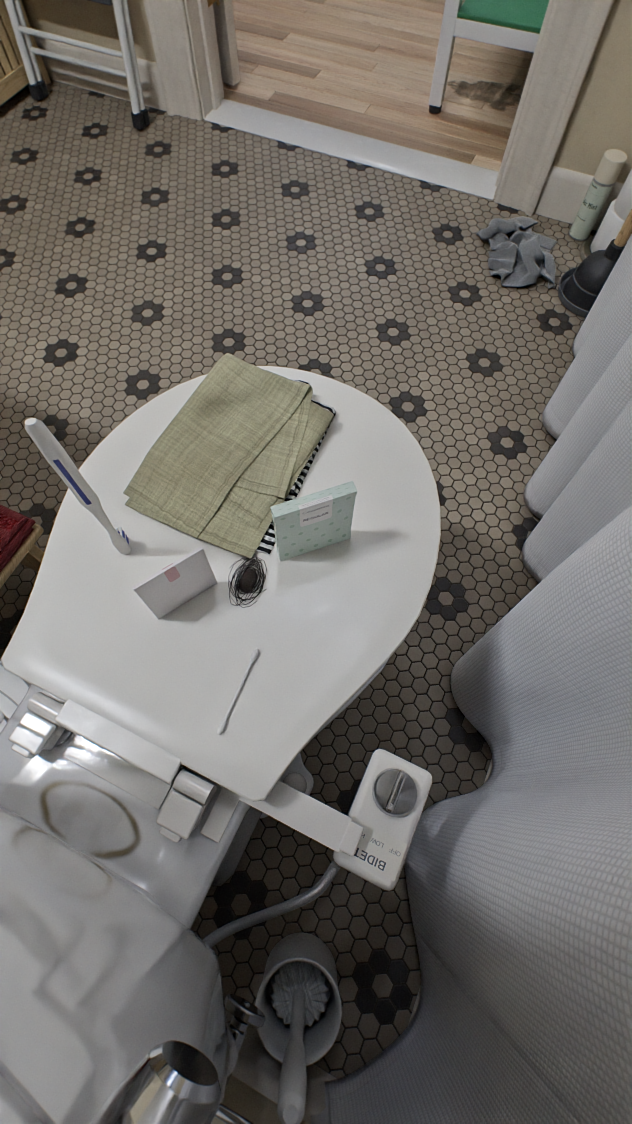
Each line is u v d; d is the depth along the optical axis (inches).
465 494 41.31
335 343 47.91
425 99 64.38
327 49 69.34
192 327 48.80
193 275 51.67
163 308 49.84
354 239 53.79
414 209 55.73
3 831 13.37
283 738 17.02
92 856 17.08
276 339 48.20
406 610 18.82
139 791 17.76
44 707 17.66
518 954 13.24
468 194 56.75
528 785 24.24
